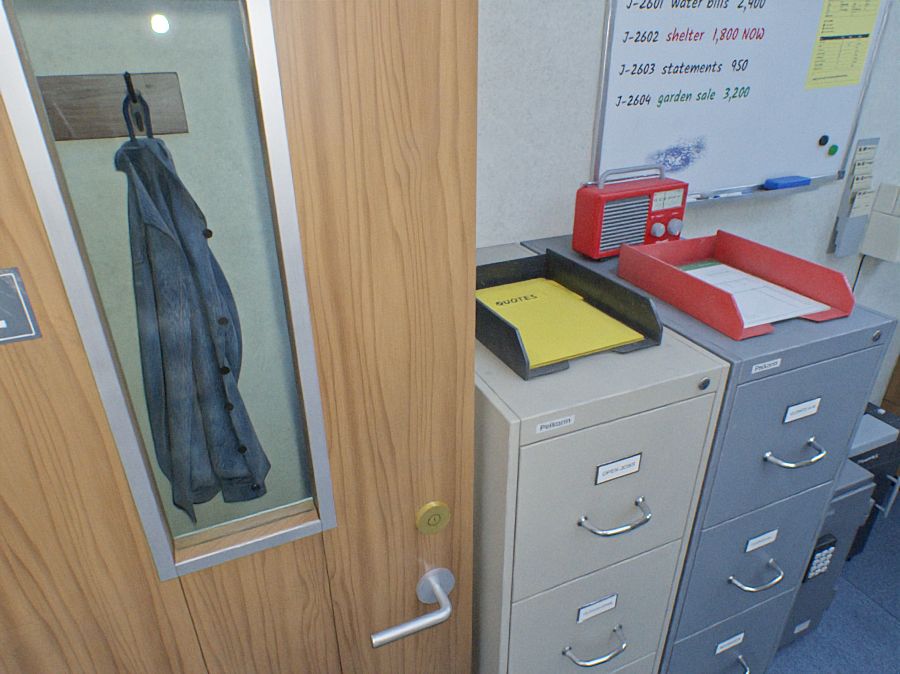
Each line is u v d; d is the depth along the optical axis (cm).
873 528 237.5
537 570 93.0
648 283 115.2
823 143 170.4
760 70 151.9
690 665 128.8
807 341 96.7
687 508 102.5
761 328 99.5
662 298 112.2
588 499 90.6
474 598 105.5
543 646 102.7
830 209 186.6
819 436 109.9
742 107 154.6
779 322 103.1
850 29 157.9
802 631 186.4
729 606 124.4
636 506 95.9
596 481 89.2
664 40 137.5
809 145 169.9
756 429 100.7
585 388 84.6
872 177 184.9
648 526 100.1
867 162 182.5
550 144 138.3
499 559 90.5
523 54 126.8
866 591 210.8
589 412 82.5
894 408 245.3
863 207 186.4
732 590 121.9
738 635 131.5
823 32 154.8
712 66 145.7
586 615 103.5
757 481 107.9
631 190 128.1
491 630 100.3
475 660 112.2
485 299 110.1
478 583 101.9
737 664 138.5
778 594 131.9
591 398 82.3
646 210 131.7
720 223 170.4
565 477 86.3
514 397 82.7
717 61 145.7
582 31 129.9
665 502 99.1
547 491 86.0
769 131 161.7
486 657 105.6
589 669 112.3
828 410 107.3
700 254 129.9
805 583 172.2
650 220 132.9
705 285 101.4
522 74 128.6
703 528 107.4
